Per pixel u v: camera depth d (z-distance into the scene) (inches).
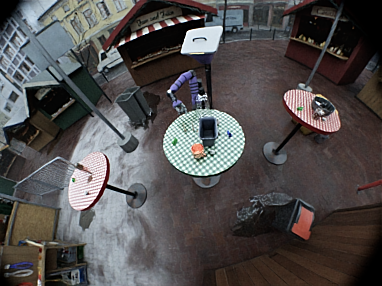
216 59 171.21
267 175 59.69
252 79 114.78
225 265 41.57
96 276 46.03
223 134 34.09
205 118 32.28
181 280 41.41
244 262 38.96
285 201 49.08
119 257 52.62
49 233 60.73
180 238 54.08
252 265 33.95
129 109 91.71
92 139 127.51
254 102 93.28
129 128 115.43
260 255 39.49
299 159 57.53
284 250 33.23
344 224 21.09
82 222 70.28
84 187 36.65
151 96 141.47
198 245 50.20
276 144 66.79
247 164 66.73
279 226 37.79
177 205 64.51
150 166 83.51
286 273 20.25
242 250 43.50
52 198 93.60
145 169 83.26
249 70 128.48
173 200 66.59
